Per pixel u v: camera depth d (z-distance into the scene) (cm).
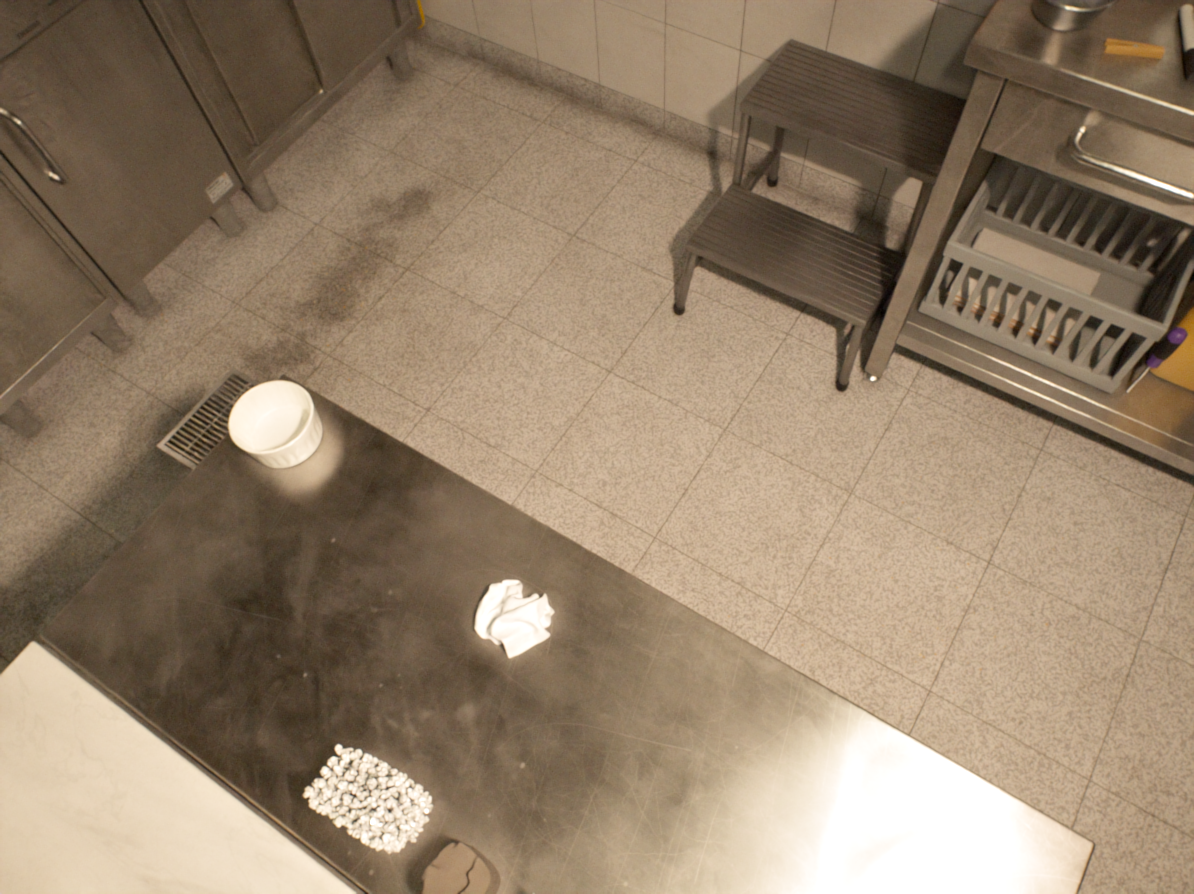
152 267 201.9
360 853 72.8
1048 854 70.5
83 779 76.6
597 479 188.8
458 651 80.5
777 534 180.9
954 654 167.7
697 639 80.0
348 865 72.4
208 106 194.4
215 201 208.5
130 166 185.3
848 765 74.3
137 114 181.2
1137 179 120.1
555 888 70.9
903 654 168.1
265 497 89.0
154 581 85.2
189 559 86.1
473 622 81.8
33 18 155.7
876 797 73.0
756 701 77.2
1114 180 127.7
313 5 206.4
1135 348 163.6
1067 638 168.1
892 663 167.4
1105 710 161.6
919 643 169.0
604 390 199.5
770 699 77.2
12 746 78.3
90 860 73.5
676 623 80.8
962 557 176.8
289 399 92.6
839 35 184.9
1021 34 119.6
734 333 205.4
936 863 70.5
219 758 77.0
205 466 91.0
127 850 73.7
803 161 217.5
